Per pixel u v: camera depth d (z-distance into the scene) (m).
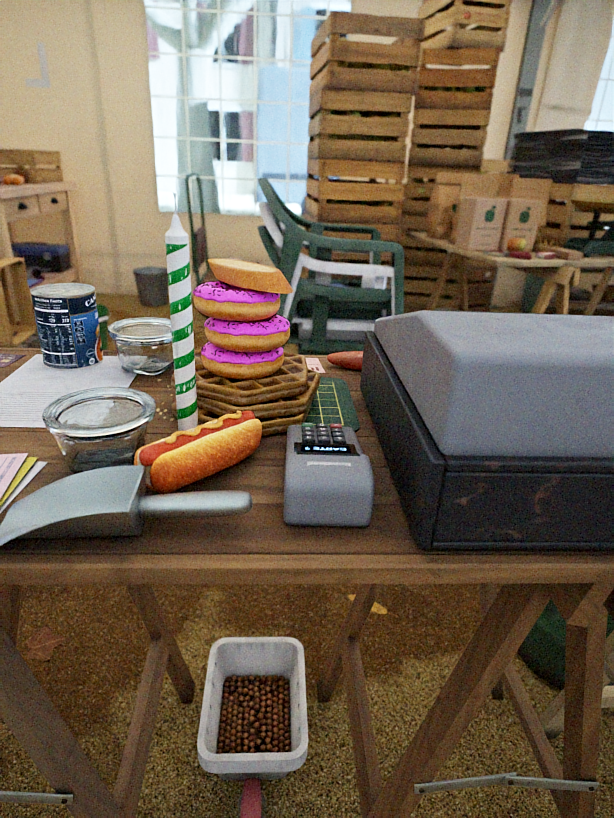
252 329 0.596
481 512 0.424
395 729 1.079
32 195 3.281
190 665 1.195
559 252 2.056
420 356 0.467
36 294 0.738
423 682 1.181
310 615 1.342
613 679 0.825
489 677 0.590
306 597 1.397
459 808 0.951
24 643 1.225
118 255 4.201
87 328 0.775
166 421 0.648
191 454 0.489
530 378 0.386
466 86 2.694
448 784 0.670
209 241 4.191
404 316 0.532
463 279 2.822
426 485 0.415
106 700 1.110
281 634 1.284
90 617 1.306
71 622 1.290
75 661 1.191
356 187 2.397
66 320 0.751
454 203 2.408
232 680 1.133
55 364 0.778
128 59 3.644
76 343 0.770
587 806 0.714
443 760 0.653
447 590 1.442
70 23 3.537
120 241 4.157
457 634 1.307
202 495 0.449
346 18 2.111
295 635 1.283
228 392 0.603
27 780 0.962
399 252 1.830
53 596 1.363
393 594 1.420
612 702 0.966
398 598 1.408
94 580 0.423
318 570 0.429
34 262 3.787
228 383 0.625
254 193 4.052
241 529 0.465
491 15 2.590
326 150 2.318
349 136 2.381
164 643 1.031
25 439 0.594
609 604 0.500
